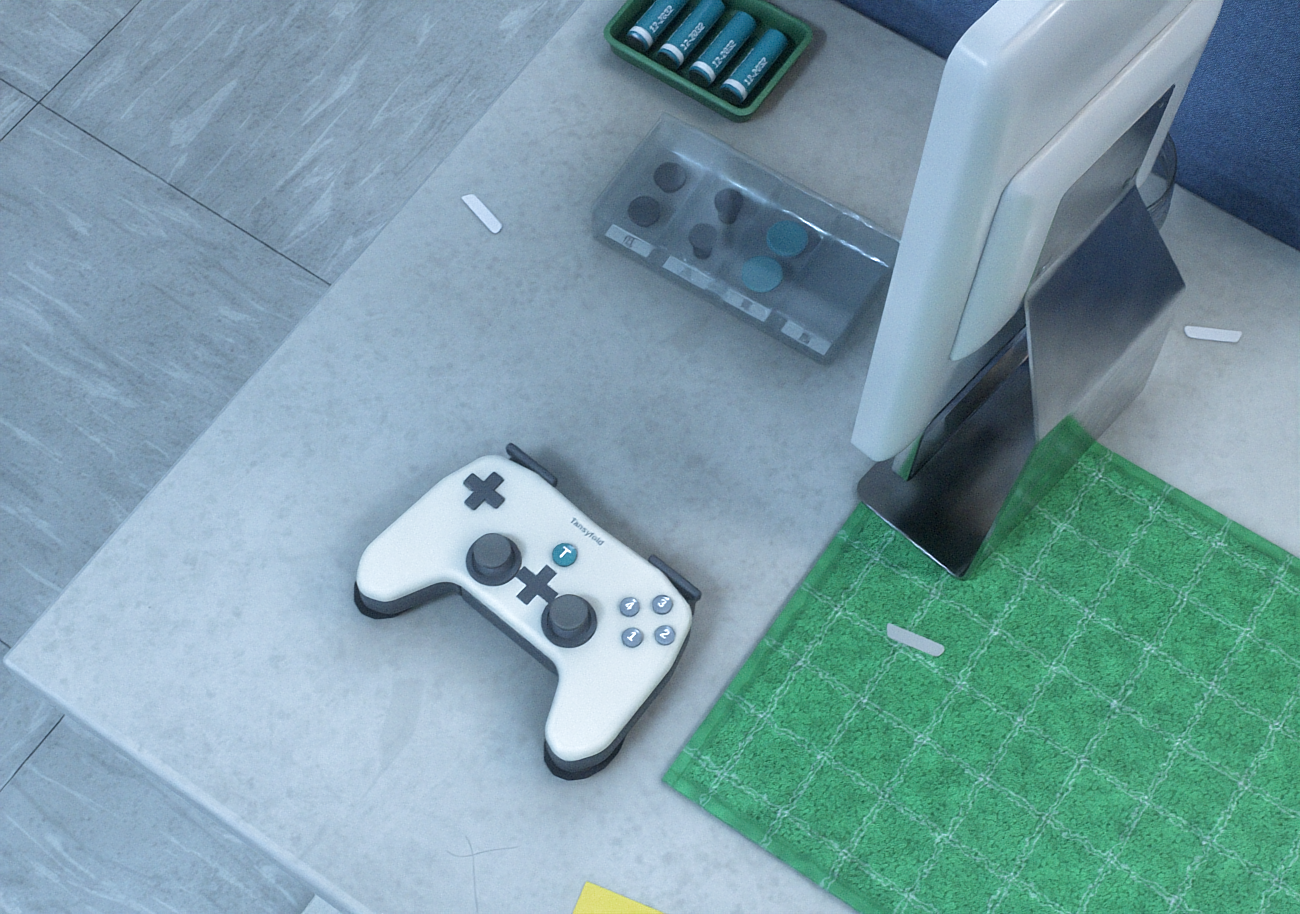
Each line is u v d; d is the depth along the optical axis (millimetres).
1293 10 991
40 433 1847
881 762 950
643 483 1017
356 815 940
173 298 1911
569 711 928
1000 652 975
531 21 2059
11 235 1939
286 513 1007
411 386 1039
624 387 1041
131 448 1841
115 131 1993
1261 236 1086
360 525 1005
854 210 1090
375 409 1033
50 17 2053
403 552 962
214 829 1688
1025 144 717
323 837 935
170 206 1956
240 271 1925
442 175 1096
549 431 1029
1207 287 1072
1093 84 736
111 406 1860
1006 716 961
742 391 1041
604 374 1044
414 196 1090
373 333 1053
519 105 1117
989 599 988
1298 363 1052
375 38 2047
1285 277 1075
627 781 949
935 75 1130
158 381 1872
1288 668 973
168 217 1950
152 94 2013
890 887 925
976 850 933
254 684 967
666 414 1034
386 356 1047
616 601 952
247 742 955
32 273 1921
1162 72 769
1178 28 765
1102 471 1019
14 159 1977
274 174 1974
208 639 977
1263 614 986
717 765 949
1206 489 1020
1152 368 1002
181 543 999
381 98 2015
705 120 1114
